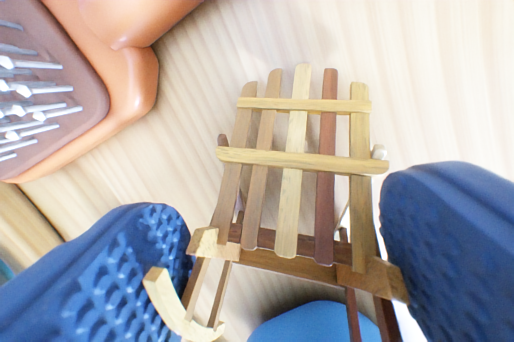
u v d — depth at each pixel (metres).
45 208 0.161
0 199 0.147
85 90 0.092
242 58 0.094
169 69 0.103
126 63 0.088
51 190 0.153
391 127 0.090
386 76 0.085
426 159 0.092
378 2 0.078
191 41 0.096
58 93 0.096
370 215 0.063
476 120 0.084
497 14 0.074
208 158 0.116
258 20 0.087
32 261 0.151
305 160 0.070
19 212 0.152
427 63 0.081
